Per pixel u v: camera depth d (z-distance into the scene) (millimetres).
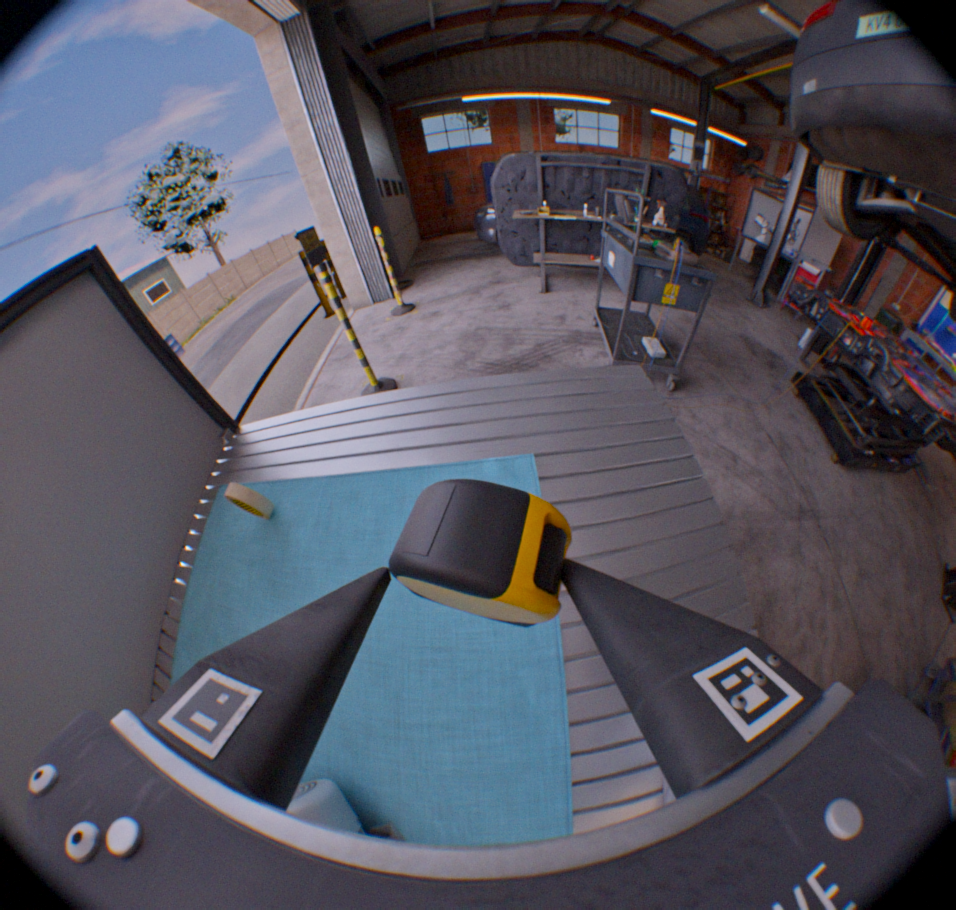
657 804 115
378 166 2769
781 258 2794
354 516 460
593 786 160
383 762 209
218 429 649
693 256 833
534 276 2915
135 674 196
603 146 3507
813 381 1114
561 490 437
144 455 380
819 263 1278
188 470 521
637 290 1090
